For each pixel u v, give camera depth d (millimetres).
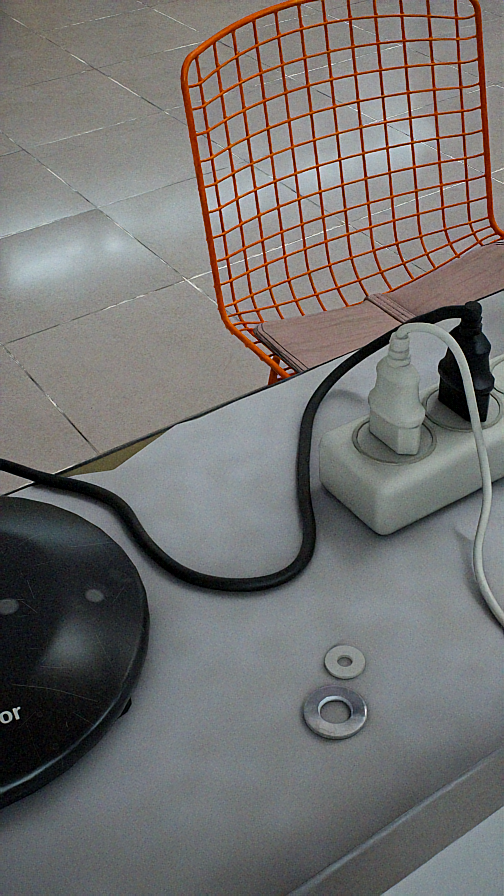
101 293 2336
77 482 597
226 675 498
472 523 570
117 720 480
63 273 2408
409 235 2486
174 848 431
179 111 3099
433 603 527
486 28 3546
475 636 510
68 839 436
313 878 398
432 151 2831
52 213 2635
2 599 497
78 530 546
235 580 535
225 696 488
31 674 467
